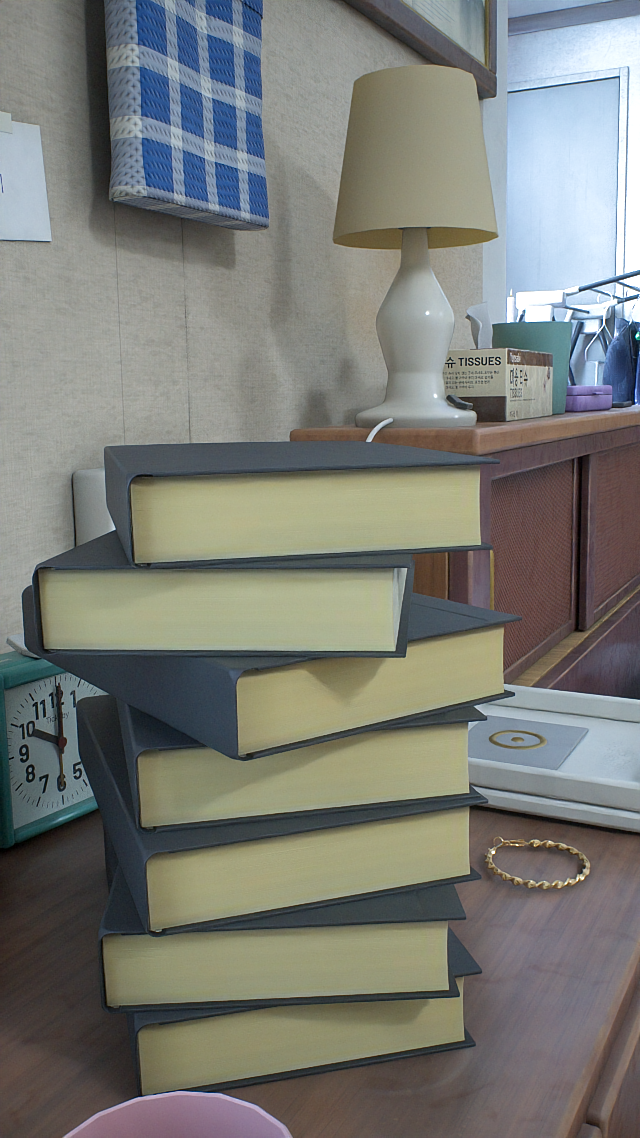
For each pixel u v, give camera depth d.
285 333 1.114
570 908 0.569
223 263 1.001
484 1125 0.402
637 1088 0.493
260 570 0.401
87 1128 0.287
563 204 3.828
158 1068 0.420
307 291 1.152
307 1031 0.434
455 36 1.460
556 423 1.149
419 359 1.005
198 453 0.502
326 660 0.412
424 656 0.440
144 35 0.787
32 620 0.555
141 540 0.393
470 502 0.421
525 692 0.864
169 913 0.410
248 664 0.393
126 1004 0.421
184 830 0.419
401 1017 0.443
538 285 3.912
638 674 1.718
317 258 1.168
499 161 1.701
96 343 0.844
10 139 0.745
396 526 0.415
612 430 1.441
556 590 1.395
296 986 0.424
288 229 1.107
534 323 1.332
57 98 0.788
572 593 1.460
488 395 1.109
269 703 0.399
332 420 1.223
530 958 0.520
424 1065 0.439
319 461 0.427
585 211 3.798
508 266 3.950
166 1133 0.299
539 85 3.792
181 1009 0.419
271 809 0.429
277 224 1.086
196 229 0.958
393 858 0.438
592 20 3.678
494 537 1.147
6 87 0.741
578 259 3.834
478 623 0.452
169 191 0.824
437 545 0.420
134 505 0.391
